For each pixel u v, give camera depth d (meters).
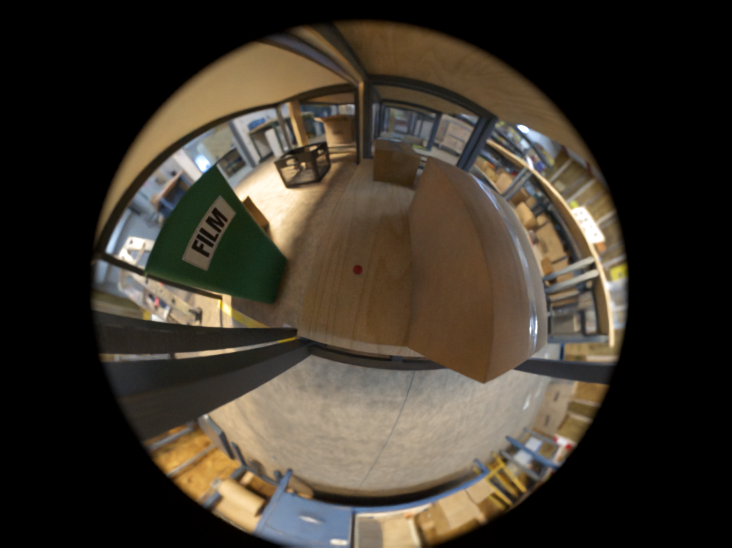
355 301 0.292
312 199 0.643
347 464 0.225
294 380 0.396
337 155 0.890
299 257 0.533
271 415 0.322
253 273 0.326
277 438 0.265
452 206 0.126
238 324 0.451
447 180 0.120
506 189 0.477
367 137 0.361
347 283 0.303
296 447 0.256
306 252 0.539
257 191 0.771
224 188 0.115
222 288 0.204
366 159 0.504
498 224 0.096
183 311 0.282
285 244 0.556
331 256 0.322
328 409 0.361
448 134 0.858
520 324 0.059
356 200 0.380
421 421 0.322
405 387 0.387
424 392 0.373
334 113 1.314
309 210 0.614
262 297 0.393
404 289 0.298
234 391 0.054
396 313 0.284
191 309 0.350
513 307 0.065
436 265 0.187
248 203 0.388
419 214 0.260
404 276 0.306
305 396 0.376
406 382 0.393
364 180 0.421
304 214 0.607
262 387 0.371
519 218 0.483
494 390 0.304
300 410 0.351
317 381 0.399
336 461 0.233
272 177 0.834
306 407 0.359
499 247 0.084
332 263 0.317
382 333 0.273
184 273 0.083
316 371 0.411
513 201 0.563
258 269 0.348
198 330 0.078
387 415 0.349
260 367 0.104
